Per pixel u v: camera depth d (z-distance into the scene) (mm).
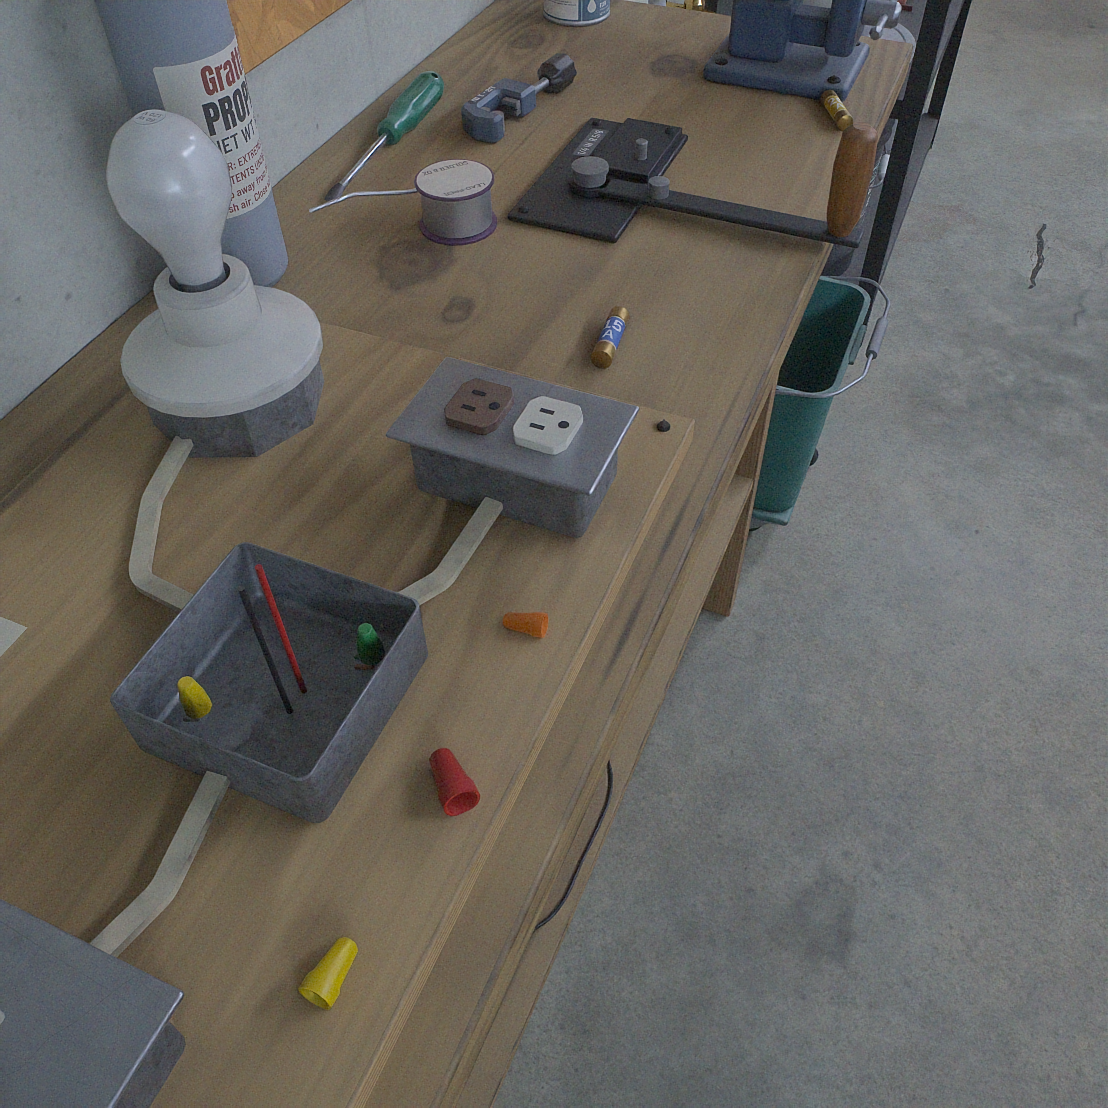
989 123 2765
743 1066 1198
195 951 390
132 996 333
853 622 1634
